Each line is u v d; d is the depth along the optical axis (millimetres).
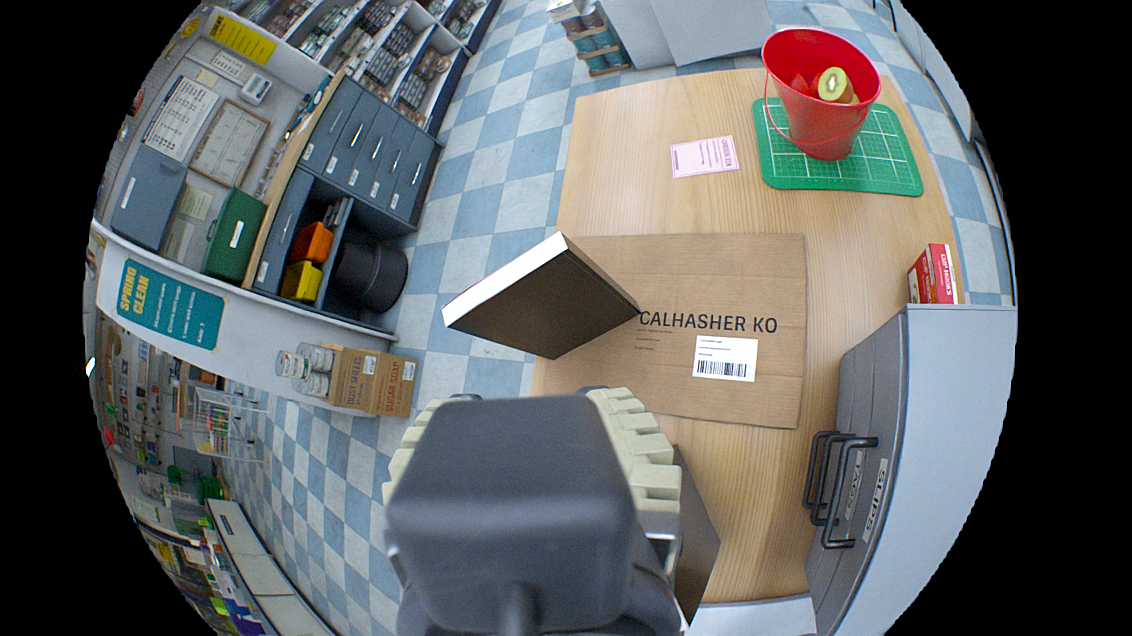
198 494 3036
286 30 1319
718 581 331
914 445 131
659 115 551
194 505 2368
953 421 114
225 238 1168
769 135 442
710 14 1077
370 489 1785
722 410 394
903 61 813
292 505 2264
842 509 219
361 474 1854
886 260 325
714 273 442
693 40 1227
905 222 313
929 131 765
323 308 1987
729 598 314
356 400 1505
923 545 92
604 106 616
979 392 100
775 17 1273
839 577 159
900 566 100
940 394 128
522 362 1499
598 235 549
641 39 1410
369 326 1849
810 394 348
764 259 412
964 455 96
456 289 1809
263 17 1141
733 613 291
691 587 217
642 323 474
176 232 1135
